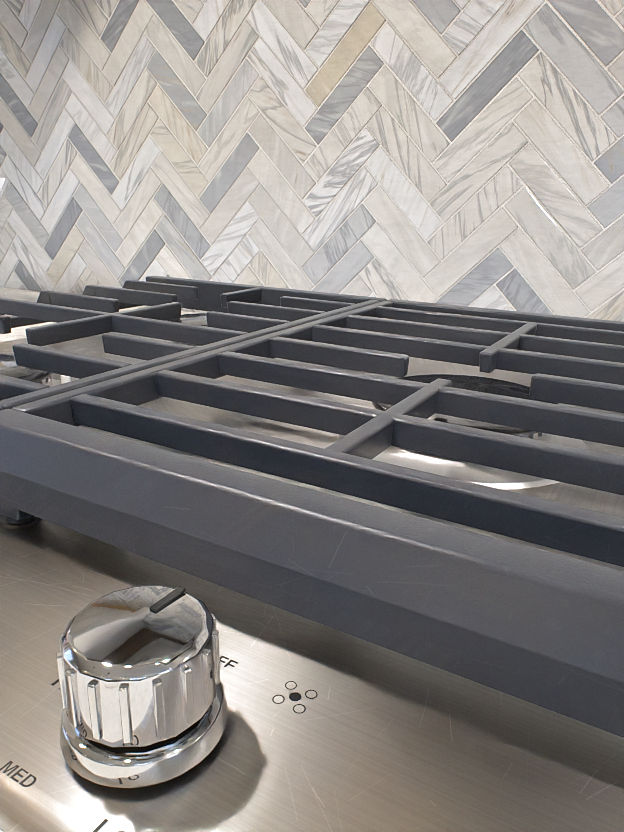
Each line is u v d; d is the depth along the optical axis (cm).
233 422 41.0
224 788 15.7
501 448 26.1
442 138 62.3
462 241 64.0
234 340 42.9
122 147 82.4
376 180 66.8
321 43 65.8
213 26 71.4
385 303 59.4
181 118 76.7
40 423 26.7
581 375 39.6
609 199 56.6
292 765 16.3
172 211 81.0
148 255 84.9
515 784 15.9
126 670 14.7
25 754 16.5
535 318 54.5
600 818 15.1
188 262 81.9
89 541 26.7
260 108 71.2
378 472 22.8
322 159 69.1
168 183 80.2
